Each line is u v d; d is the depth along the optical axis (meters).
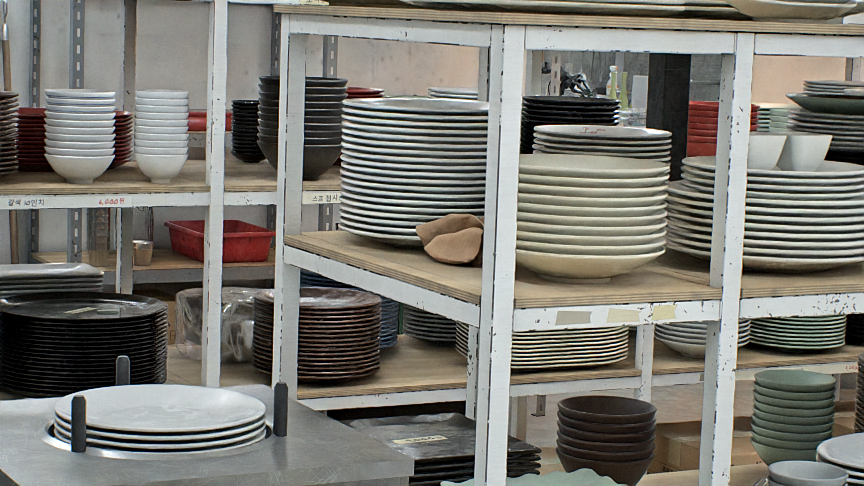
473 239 2.573
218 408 2.436
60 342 3.815
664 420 6.656
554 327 2.344
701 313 2.444
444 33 2.389
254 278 6.085
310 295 4.289
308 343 4.087
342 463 2.250
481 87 2.997
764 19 2.522
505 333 2.312
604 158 2.585
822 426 3.230
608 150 2.827
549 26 2.286
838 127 3.049
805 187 2.564
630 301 2.388
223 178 3.888
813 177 2.576
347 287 4.429
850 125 3.058
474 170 2.686
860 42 2.507
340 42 6.645
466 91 4.167
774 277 2.581
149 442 2.276
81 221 5.795
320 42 6.610
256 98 6.527
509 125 2.277
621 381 4.407
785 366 4.624
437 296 2.424
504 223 2.292
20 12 6.114
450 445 2.839
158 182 3.883
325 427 2.437
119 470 2.179
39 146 3.998
